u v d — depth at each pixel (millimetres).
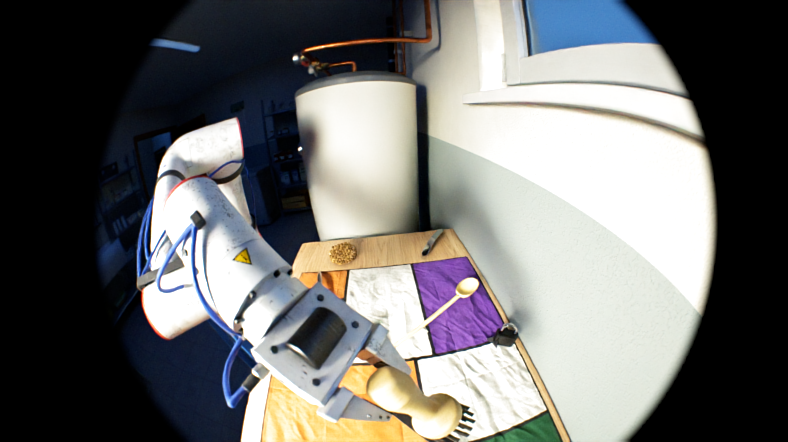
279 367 107
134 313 931
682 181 76
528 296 384
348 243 725
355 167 789
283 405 268
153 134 1608
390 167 841
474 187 622
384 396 122
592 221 220
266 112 2647
